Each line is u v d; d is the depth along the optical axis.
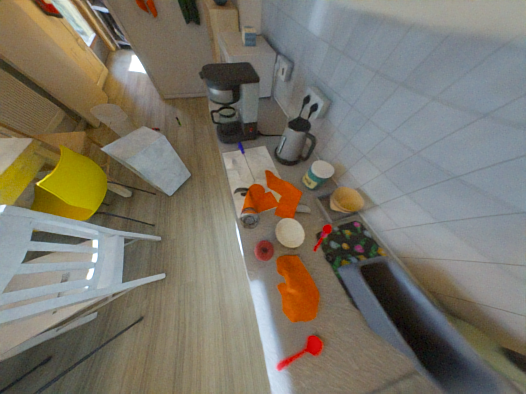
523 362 0.353
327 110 0.680
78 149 1.357
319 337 0.424
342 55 0.570
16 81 1.650
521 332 0.390
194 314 1.105
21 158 0.938
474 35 0.340
